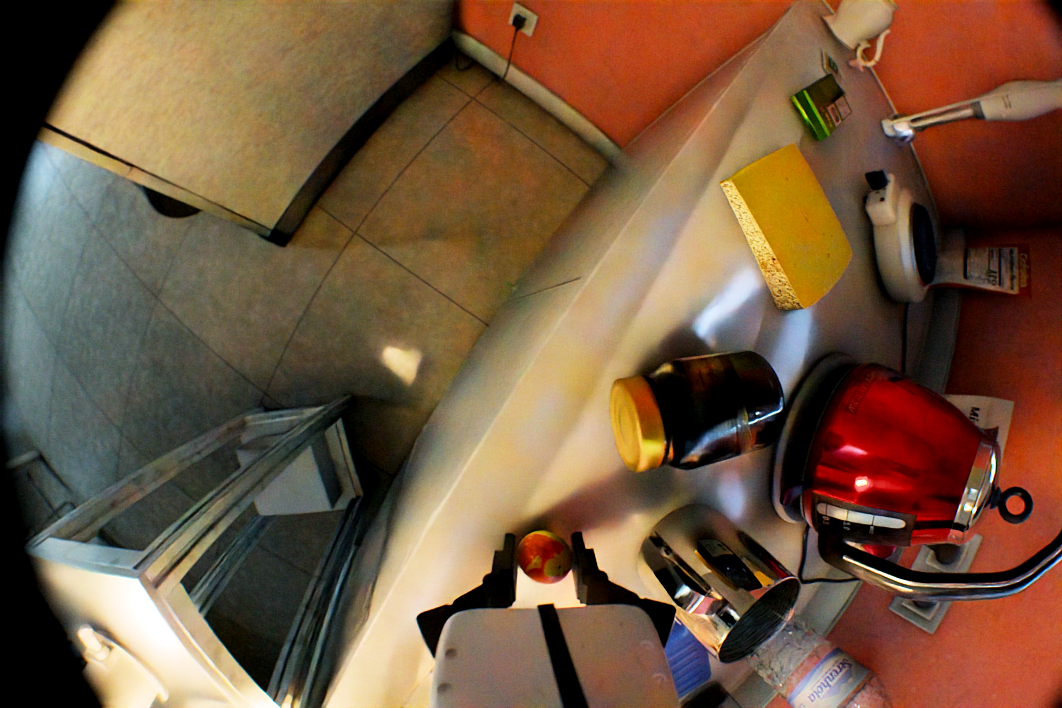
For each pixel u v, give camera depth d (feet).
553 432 0.698
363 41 1.496
